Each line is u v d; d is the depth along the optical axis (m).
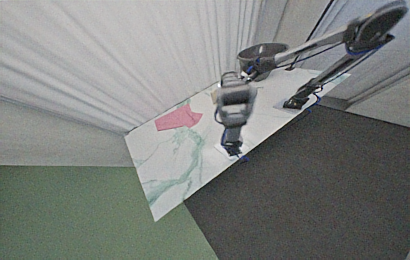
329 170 0.907
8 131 0.483
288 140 1.150
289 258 0.682
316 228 0.731
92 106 0.583
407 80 0.771
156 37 0.517
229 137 0.330
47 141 0.599
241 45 0.857
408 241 0.619
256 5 0.679
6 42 0.326
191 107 0.852
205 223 0.891
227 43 0.760
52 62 0.402
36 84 0.421
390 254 0.607
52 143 0.621
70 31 0.371
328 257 0.650
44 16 0.329
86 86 0.508
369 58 0.921
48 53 0.380
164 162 0.593
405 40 0.761
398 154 0.863
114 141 0.872
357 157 0.915
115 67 0.514
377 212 0.710
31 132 0.531
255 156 1.130
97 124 0.657
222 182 1.052
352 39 0.300
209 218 0.904
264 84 0.806
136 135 0.802
